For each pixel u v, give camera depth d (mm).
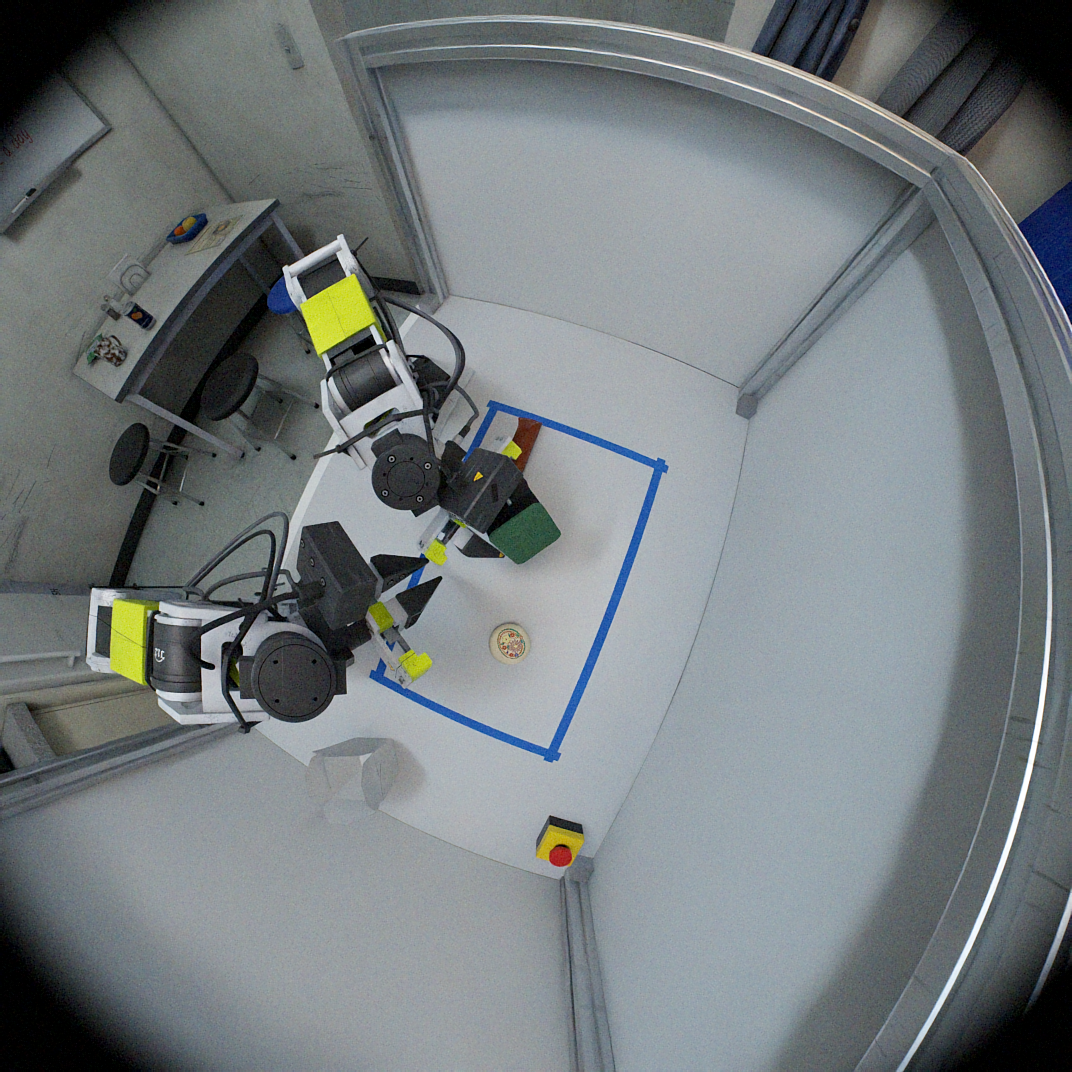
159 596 241
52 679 465
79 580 1023
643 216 399
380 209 1052
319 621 247
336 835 406
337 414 260
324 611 216
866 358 301
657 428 657
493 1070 149
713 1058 107
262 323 1611
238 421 1471
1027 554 91
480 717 561
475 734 555
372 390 273
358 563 222
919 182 164
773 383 571
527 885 458
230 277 1286
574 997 237
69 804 175
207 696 157
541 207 439
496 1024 198
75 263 594
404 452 252
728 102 205
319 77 513
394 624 292
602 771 540
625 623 590
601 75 220
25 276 466
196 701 165
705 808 322
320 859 344
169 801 276
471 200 453
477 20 168
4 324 466
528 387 675
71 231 529
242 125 654
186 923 163
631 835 437
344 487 640
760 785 264
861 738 184
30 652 456
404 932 286
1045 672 70
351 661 265
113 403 989
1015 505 117
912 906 87
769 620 386
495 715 562
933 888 83
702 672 503
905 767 138
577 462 644
